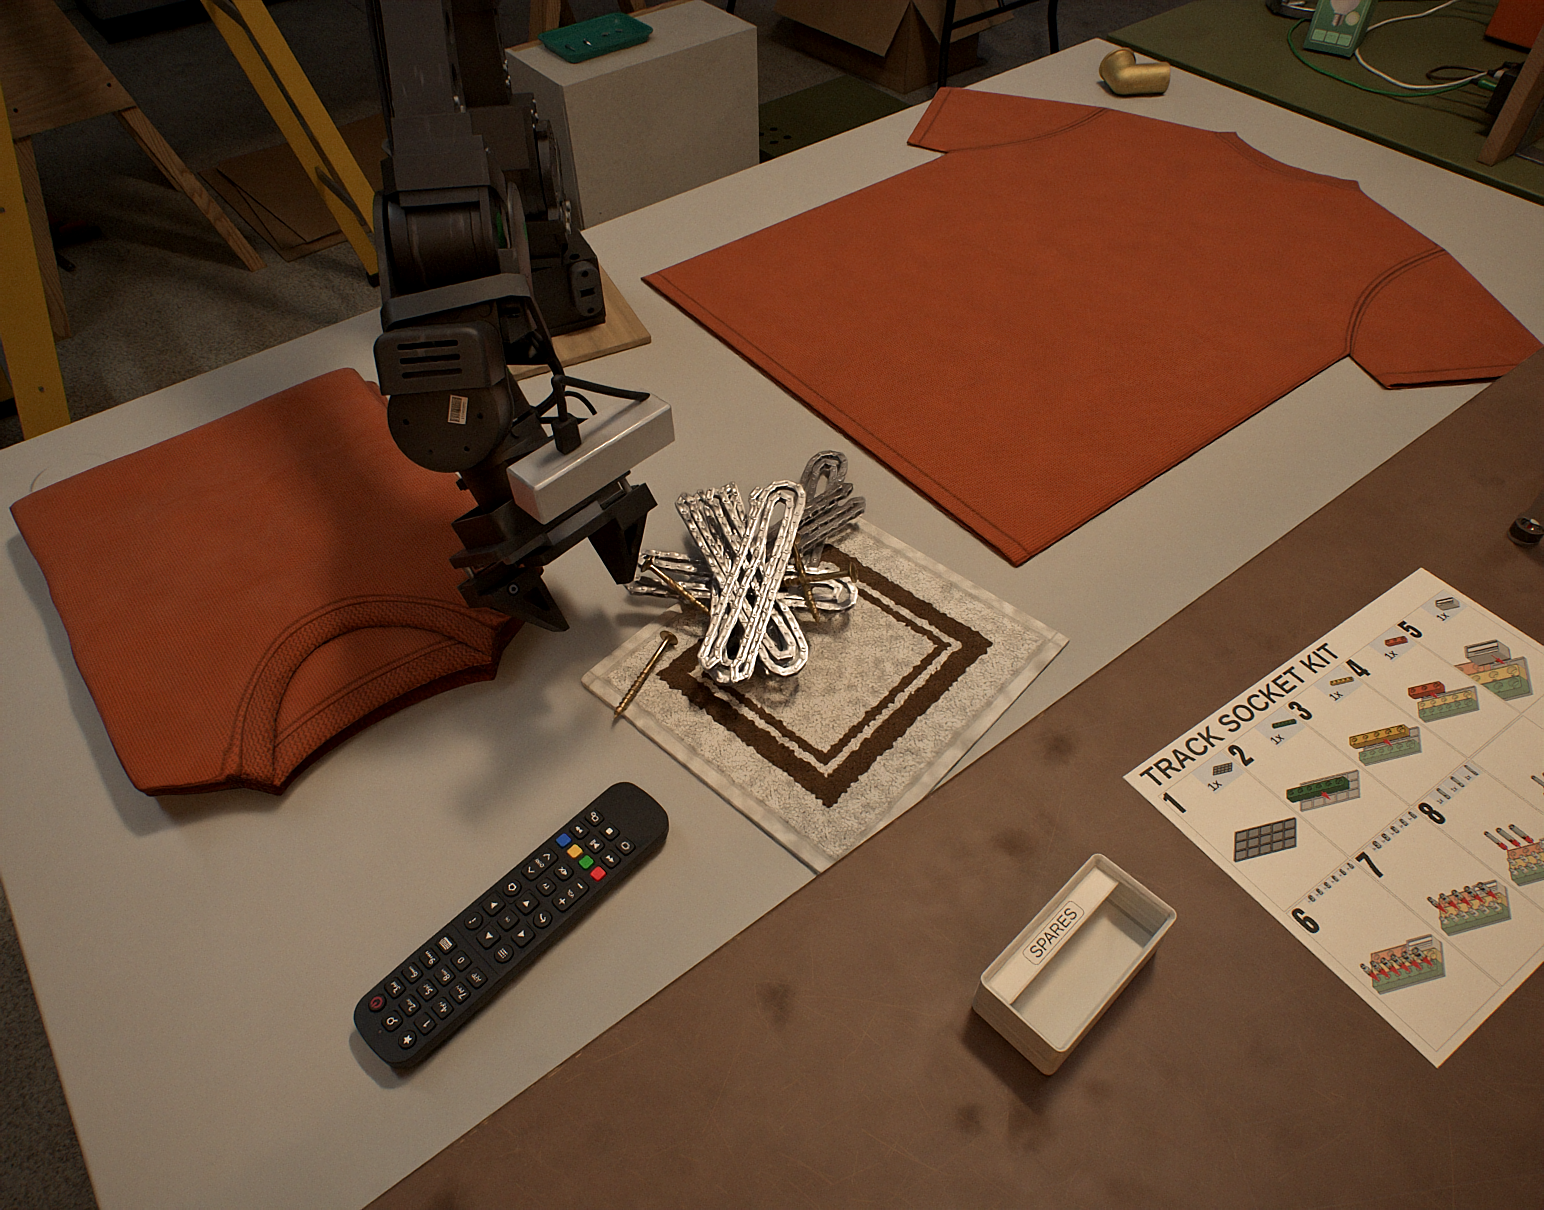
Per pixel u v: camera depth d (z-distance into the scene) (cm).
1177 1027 44.7
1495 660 57.4
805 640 67.6
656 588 71.6
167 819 63.8
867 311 98.1
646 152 237.9
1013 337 94.9
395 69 57.1
